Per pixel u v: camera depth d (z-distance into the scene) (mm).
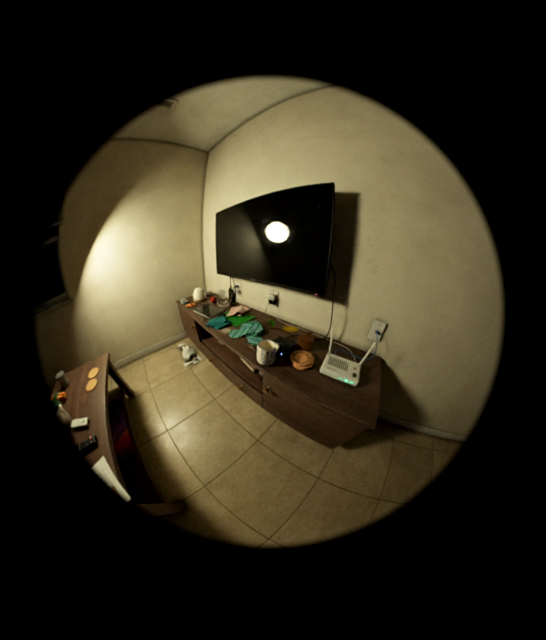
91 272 513
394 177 258
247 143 580
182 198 966
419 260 346
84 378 285
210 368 1164
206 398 869
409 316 444
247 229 775
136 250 831
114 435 268
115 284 750
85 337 531
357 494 207
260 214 677
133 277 888
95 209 333
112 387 640
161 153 502
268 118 372
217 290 1452
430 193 176
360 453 450
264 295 1021
